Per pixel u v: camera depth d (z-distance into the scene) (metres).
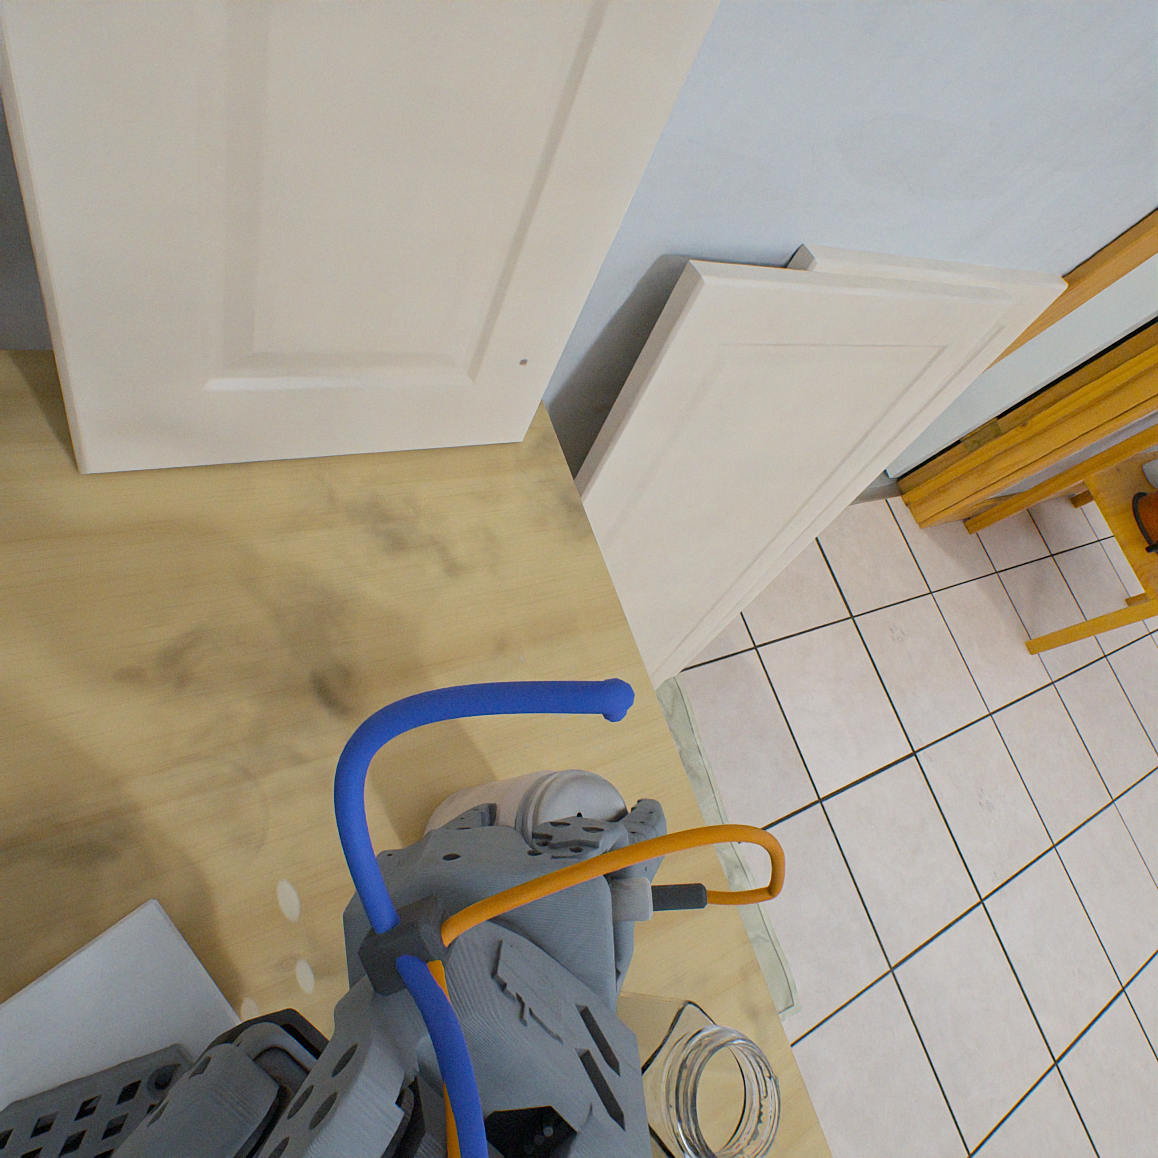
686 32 0.266
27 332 0.367
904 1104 1.255
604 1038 0.160
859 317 0.573
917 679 1.677
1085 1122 1.424
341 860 0.312
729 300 0.487
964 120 0.466
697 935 0.374
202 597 0.325
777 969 1.235
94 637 0.300
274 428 0.340
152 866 0.281
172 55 0.207
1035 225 0.627
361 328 0.314
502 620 0.389
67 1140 0.233
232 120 0.230
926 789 1.560
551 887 0.132
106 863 0.275
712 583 0.919
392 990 0.126
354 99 0.237
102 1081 0.230
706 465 0.660
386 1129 0.102
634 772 0.392
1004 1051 1.397
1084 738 1.893
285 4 0.209
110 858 0.276
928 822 1.527
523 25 0.241
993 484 1.729
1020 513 2.163
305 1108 0.109
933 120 0.455
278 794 0.310
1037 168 0.546
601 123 0.282
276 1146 0.106
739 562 0.900
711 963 0.372
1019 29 0.409
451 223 0.290
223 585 0.331
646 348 0.515
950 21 0.387
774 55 0.368
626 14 0.252
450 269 0.308
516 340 0.360
